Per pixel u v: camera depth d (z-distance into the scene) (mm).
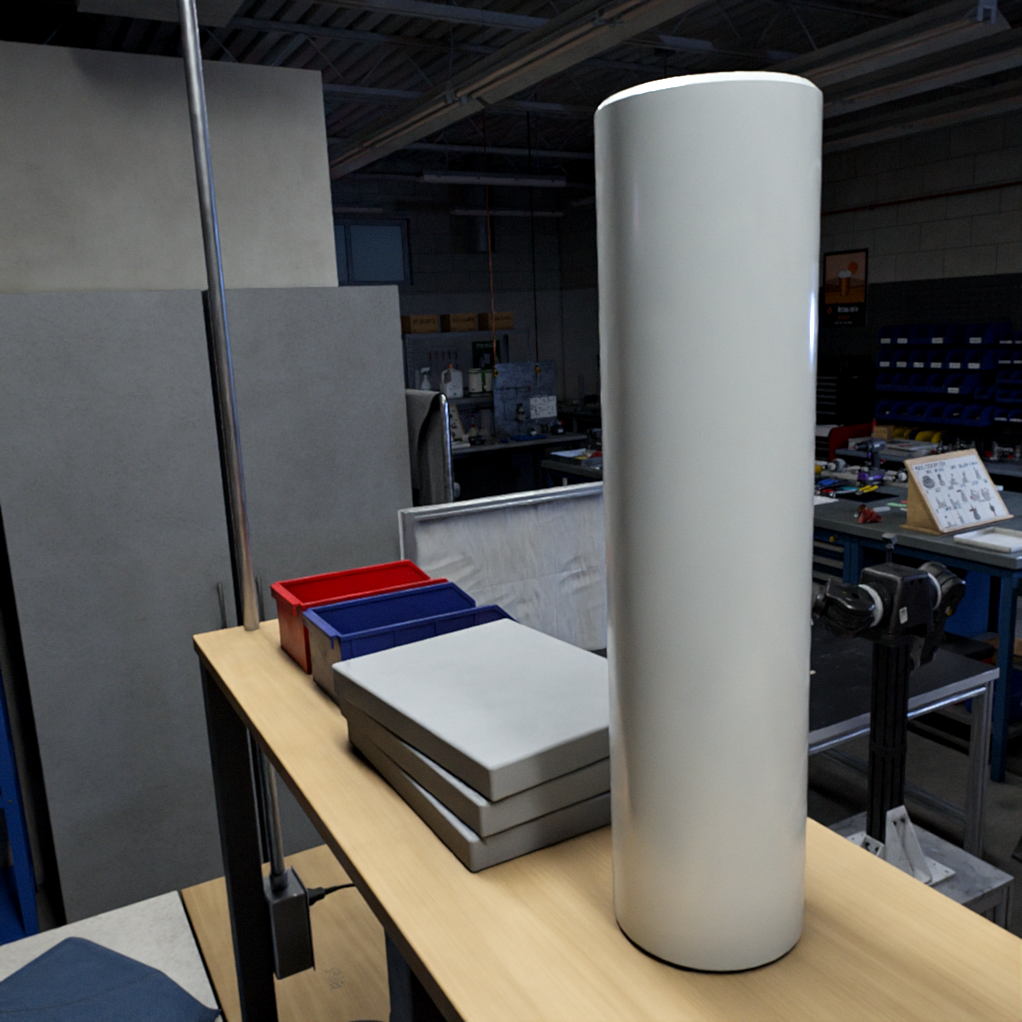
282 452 2796
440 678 726
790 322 432
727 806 472
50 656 2565
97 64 2922
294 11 5134
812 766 3809
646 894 502
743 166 409
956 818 3020
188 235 3132
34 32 5410
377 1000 1328
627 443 458
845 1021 457
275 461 2790
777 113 409
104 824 2708
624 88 7180
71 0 4773
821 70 4213
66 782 2637
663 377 436
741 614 451
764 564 449
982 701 2874
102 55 2925
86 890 2712
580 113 6392
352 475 2917
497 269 10552
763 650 458
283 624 1012
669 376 435
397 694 698
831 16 5640
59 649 2574
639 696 480
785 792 482
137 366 2559
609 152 439
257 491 2777
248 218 3219
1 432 2422
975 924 525
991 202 6248
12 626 3053
